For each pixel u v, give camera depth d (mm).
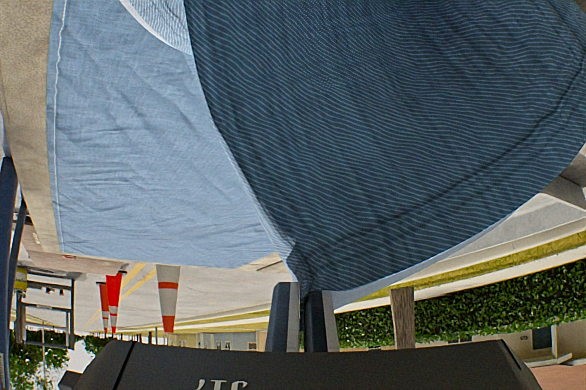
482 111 136
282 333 115
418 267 179
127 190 424
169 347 87
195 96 270
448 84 144
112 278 5676
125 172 379
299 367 83
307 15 138
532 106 128
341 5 146
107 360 80
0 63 202
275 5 128
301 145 140
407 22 156
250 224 566
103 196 438
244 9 120
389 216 138
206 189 433
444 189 136
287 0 131
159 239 628
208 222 549
